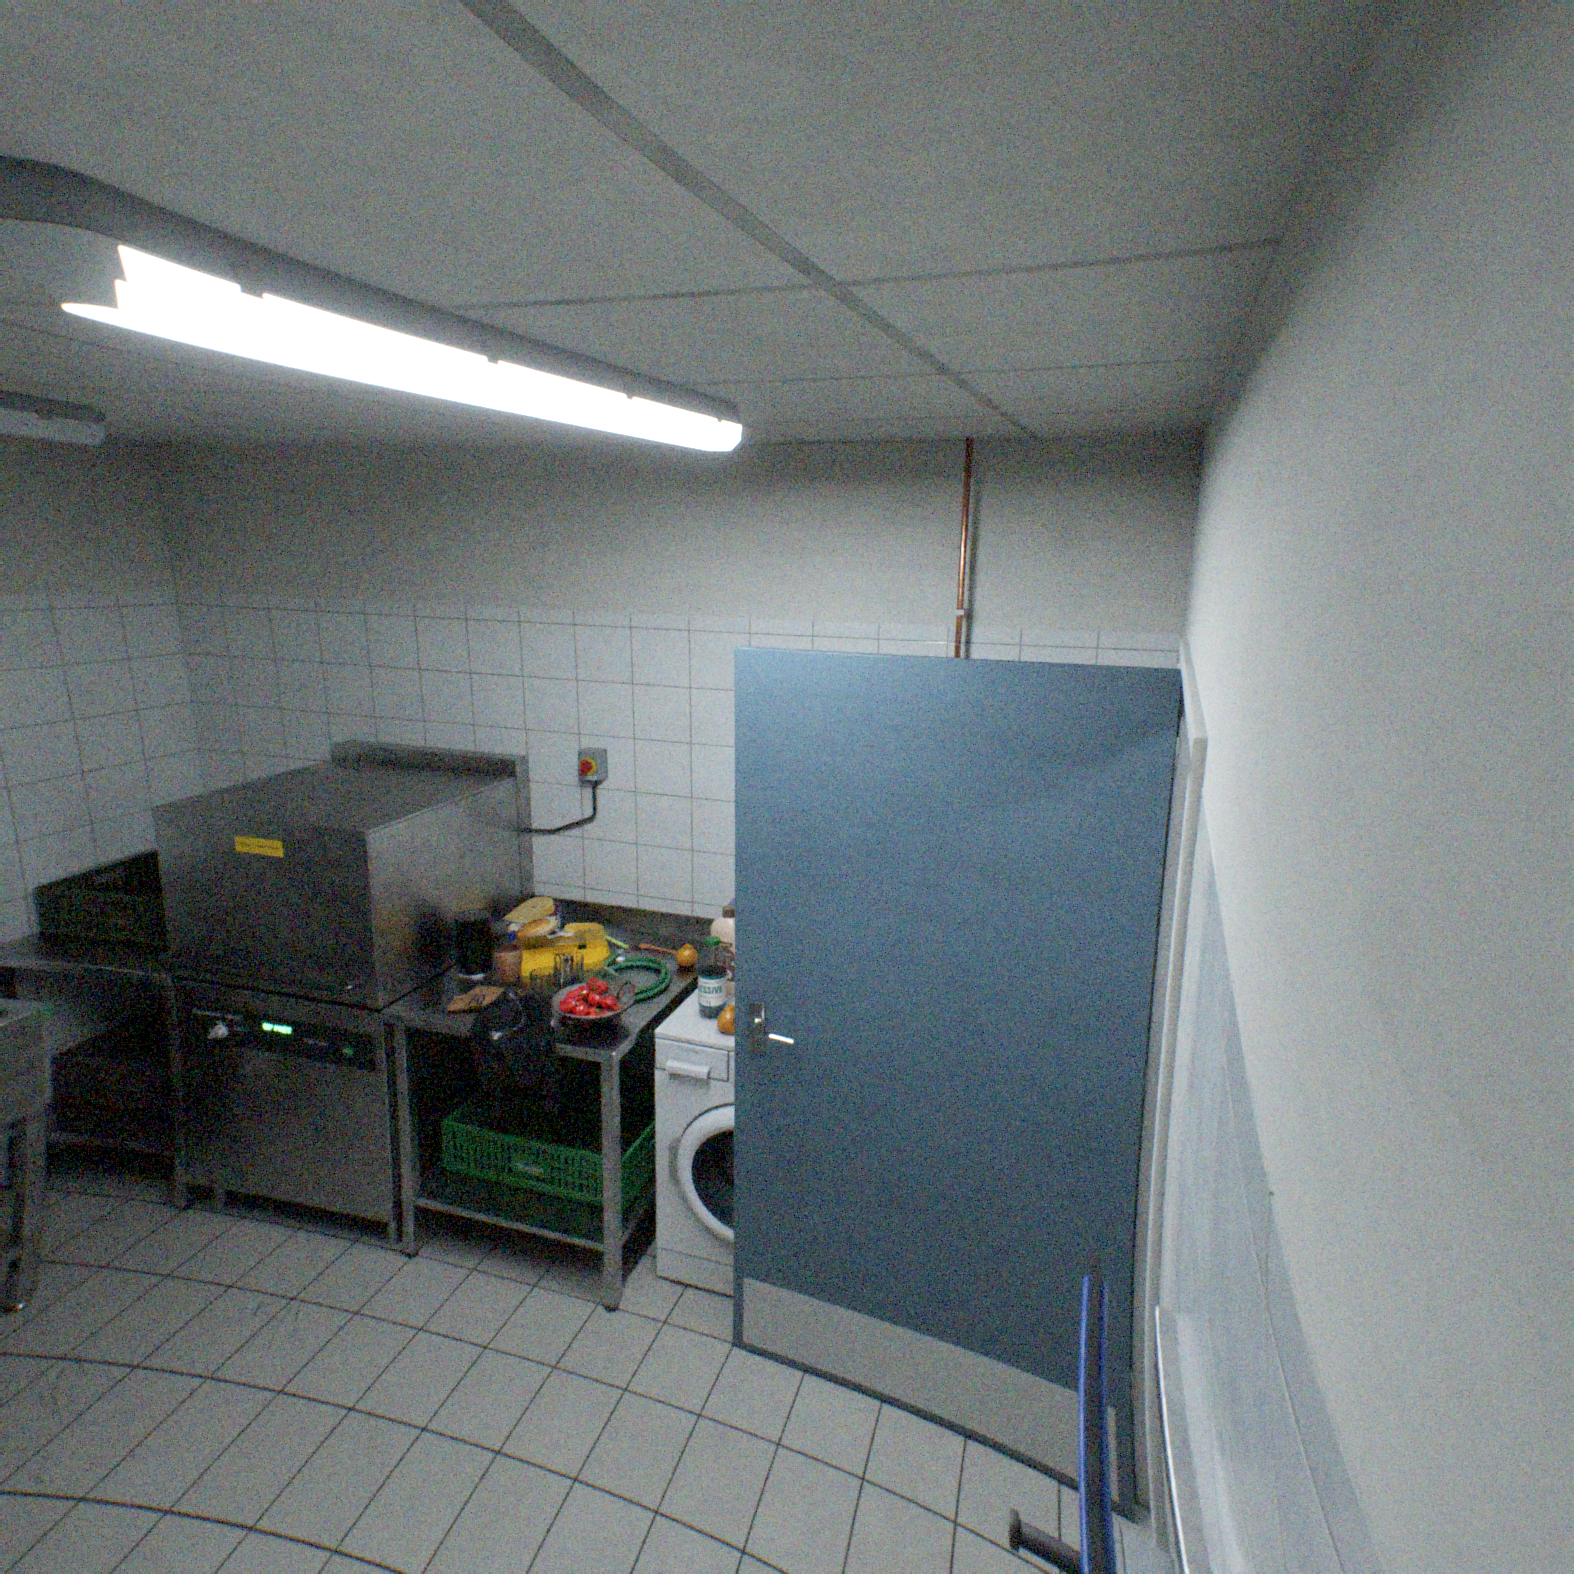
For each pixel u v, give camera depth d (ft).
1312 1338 1.131
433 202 2.631
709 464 9.667
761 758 7.579
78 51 2.126
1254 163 2.348
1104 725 6.606
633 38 1.777
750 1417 8.302
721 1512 7.704
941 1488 7.870
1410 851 0.797
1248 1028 1.686
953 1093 7.601
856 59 1.823
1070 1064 7.211
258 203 2.761
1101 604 8.764
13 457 10.712
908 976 7.526
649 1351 8.862
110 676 11.609
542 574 10.540
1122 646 8.779
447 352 3.866
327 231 2.943
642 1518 7.690
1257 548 2.347
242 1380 8.918
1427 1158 0.727
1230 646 2.844
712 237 2.838
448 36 1.824
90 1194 11.188
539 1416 8.364
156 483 11.916
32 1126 9.546
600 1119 10.883
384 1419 8.457
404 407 7.097
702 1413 8.336
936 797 7.137
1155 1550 3.873
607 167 2.334
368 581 11.282
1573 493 0.582
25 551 10.811
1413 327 1.034
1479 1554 0.751
